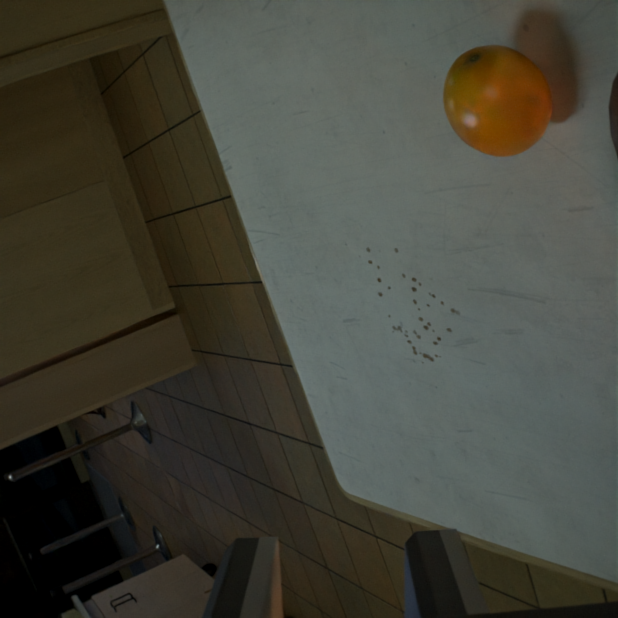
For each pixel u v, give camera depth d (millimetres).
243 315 3598
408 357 867
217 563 5783
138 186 4211
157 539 7254
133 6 2424
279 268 1058
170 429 5469
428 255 770
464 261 727
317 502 3657
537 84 538
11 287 4076
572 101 553
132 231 4294
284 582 4555
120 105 4016
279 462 3886
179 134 3488
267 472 4094
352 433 1049
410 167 744
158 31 2634
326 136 847
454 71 547
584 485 690
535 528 776
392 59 707
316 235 942
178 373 4391
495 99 532
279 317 1113
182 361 4400
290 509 4000
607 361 616
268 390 3666
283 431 3693
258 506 4428
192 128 3345
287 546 4263
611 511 670
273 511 4238
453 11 619
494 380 751
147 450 6365
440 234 743
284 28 838
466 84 537
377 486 1043
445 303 775
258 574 143
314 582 4108
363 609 3667
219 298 3775
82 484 10117
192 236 3789
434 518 944
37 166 4115
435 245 755
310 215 937
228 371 4034
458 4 612
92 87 4203
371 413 985
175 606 5091
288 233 1000
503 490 801
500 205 659
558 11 532
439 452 882
